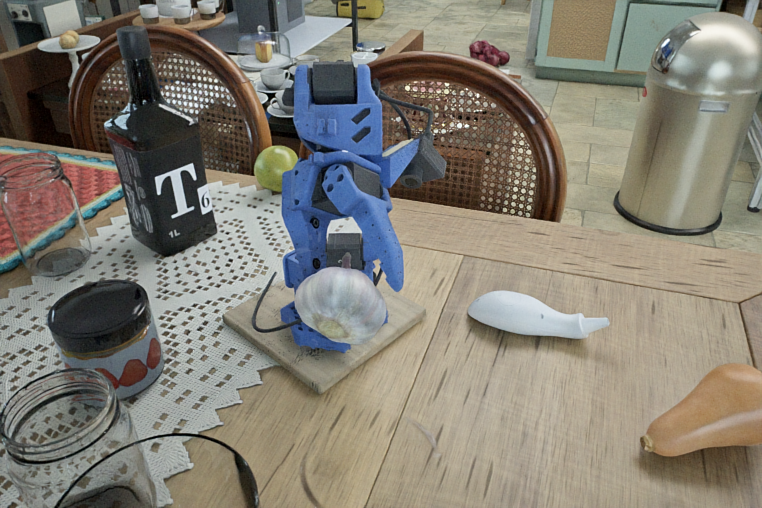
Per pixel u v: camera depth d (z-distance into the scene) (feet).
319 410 1.855
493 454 1.718
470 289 2.366
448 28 16.365
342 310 1.197
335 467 1.683
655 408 1.857
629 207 7.811
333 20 13.970
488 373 1.985
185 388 1.924
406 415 1.839
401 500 1.598
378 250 1.259
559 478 1.652
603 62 11.994
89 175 3.192
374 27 16.499
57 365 2.025
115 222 2.801
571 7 11.681
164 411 1.845
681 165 7.095
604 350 2.074
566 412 1.846
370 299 1.214
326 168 1.350
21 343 2.105
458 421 1.819
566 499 1.598
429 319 2.214
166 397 1.892
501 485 1.634
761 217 7.872
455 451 1.728
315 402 1.882
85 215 2.857
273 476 1.660
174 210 2.472
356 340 1.262
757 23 11.149
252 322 2.070
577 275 2.447
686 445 1.649
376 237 1.266
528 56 13.945
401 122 3.241
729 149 6.967
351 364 1.959
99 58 3.688
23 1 7.244
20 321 2.203
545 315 2.089
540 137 2.963
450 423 1.812
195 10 7.702
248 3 12.611
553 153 2.968
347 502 1.592
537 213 3.124
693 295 2.333
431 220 2.807
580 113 11.020
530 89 12.144
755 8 10.075
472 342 2.111
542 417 1.830
